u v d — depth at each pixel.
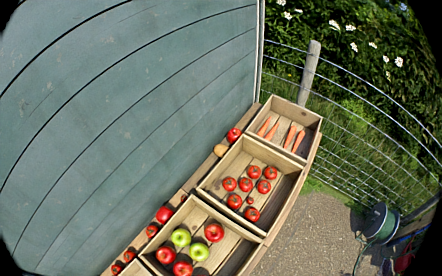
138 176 0.529
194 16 0.417
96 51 0.262
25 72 0.146
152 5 0.305
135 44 0.329
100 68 0.288
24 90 0.157
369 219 0.974
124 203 0.520
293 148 0.806
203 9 0.427
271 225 0.543
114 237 0.530
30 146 0.200
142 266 0.445
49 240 0.263
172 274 0.502
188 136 0.678
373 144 1.526
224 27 0.544
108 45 0.277
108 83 0.322
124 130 0.416
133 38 0.317
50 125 0.235
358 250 0.918
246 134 0.781
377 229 0.765
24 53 0.127
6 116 0.131
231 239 0.594
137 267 0.492
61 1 0.140
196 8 0.406
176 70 0.472
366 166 1.342
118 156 0.429
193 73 0.539
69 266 0.339
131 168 0.491
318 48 0.761
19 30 0.094
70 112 0.269
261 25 0.736
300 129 0.892
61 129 0.261
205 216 0.663
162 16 0.343
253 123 0.815
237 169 0.785
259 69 0.943
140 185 0.558
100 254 0.482
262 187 0.674
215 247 0.579
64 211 0.310
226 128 0.932
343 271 0.843
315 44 0.752
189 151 0.727
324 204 1.295
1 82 0.100
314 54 0.796
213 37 0.527
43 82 0.190
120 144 0.421
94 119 0.327
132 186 0.521
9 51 0.094
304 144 0.829
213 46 0.548
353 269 0.815
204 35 0.491
